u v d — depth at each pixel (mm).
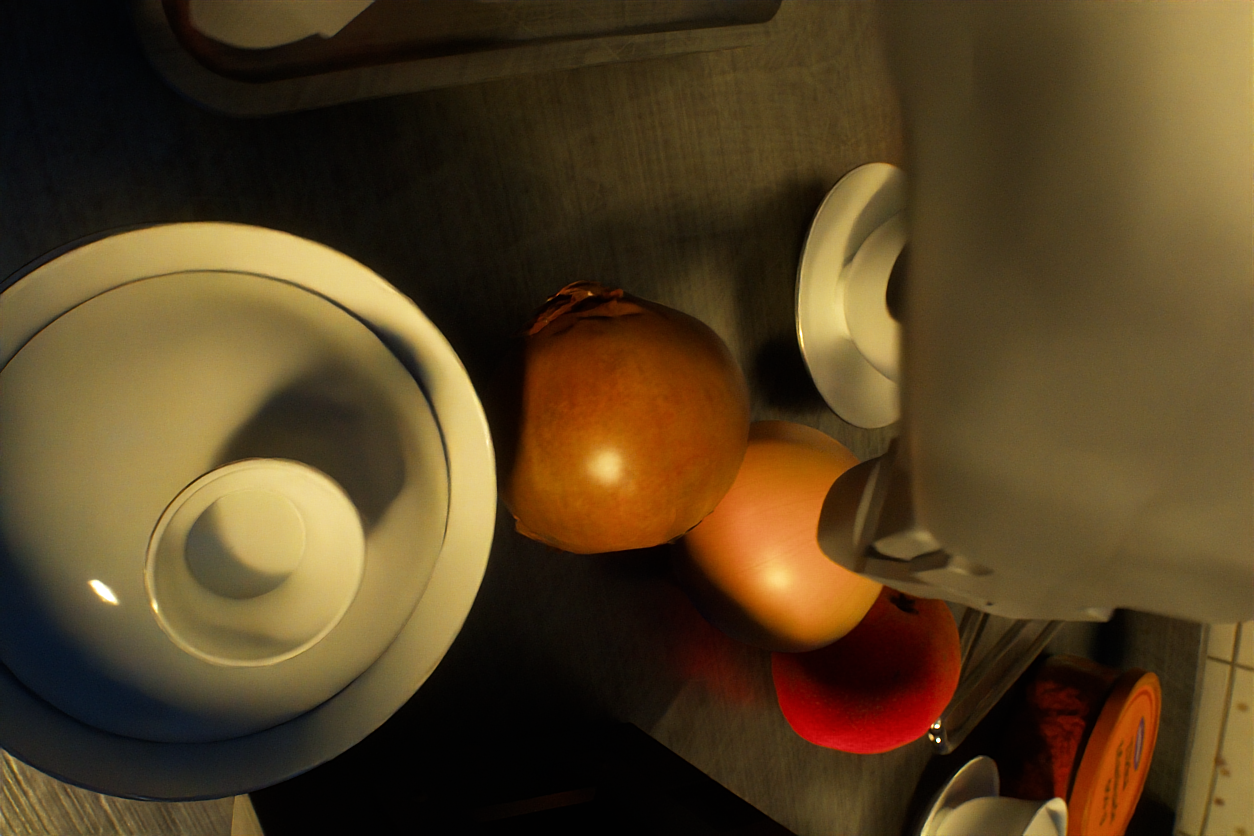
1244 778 548
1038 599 89
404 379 140
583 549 187
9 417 100
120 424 103
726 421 179
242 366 114
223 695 117
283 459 103
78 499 100
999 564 63
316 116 182
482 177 212
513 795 194
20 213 146
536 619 241
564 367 171
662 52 216
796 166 294
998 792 454
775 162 286
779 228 291
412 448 136
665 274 258
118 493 102
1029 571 61
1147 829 613
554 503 175
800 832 351
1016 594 91
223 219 172
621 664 266
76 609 102
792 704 286
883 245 268
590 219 236
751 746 318
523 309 225
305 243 123
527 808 191
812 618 220
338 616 110
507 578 233
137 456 103
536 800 194
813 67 294
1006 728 481
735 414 183
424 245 204
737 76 269
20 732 104
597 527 176
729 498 225
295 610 110
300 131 180
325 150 185
